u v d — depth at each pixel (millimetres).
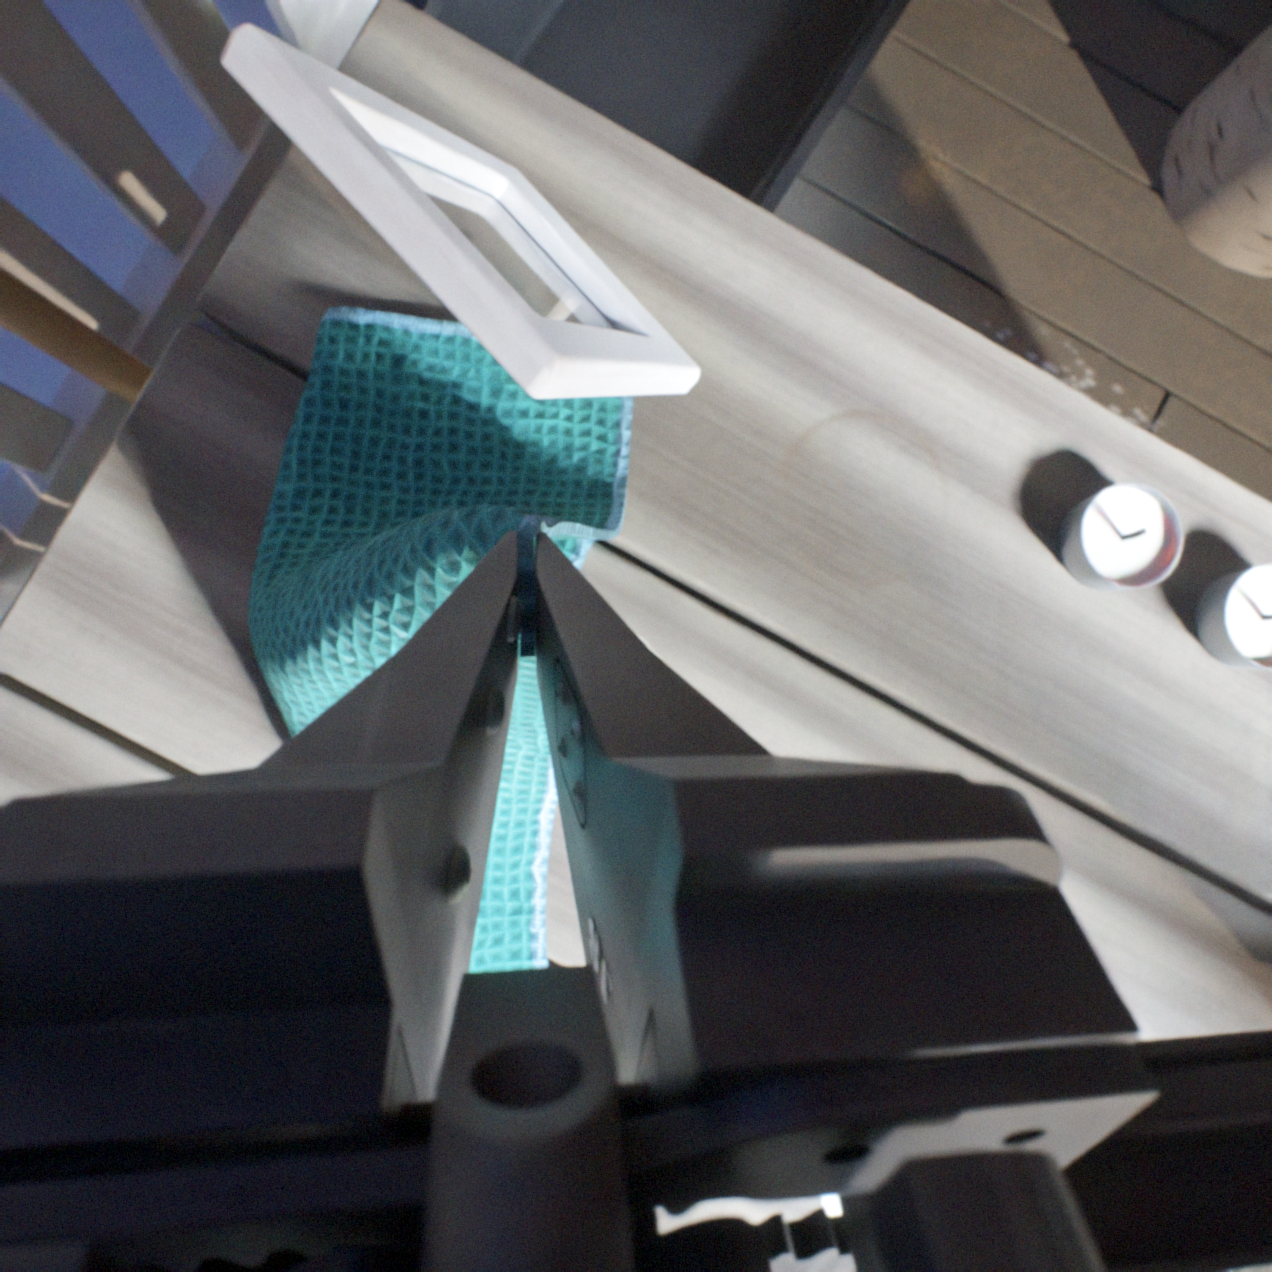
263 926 50
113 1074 53
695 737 79
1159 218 1094
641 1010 69
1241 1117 66
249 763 272
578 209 290
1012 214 1079
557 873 278
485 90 289
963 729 292
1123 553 287
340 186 171
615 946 81
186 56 712
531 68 1020
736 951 52
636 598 285
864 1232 63
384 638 176
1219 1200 65
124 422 275
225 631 274
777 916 54
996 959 53
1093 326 1080
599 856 84
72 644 270
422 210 169
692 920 53
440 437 277
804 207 1057
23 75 591
